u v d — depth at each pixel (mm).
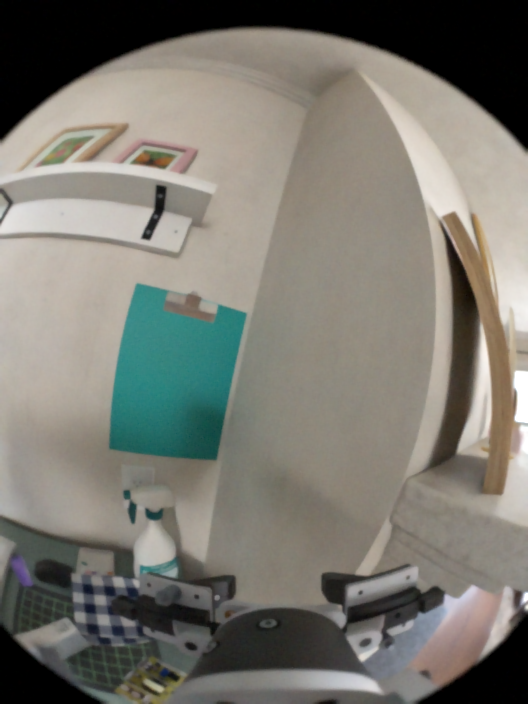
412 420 124
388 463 134
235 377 437
